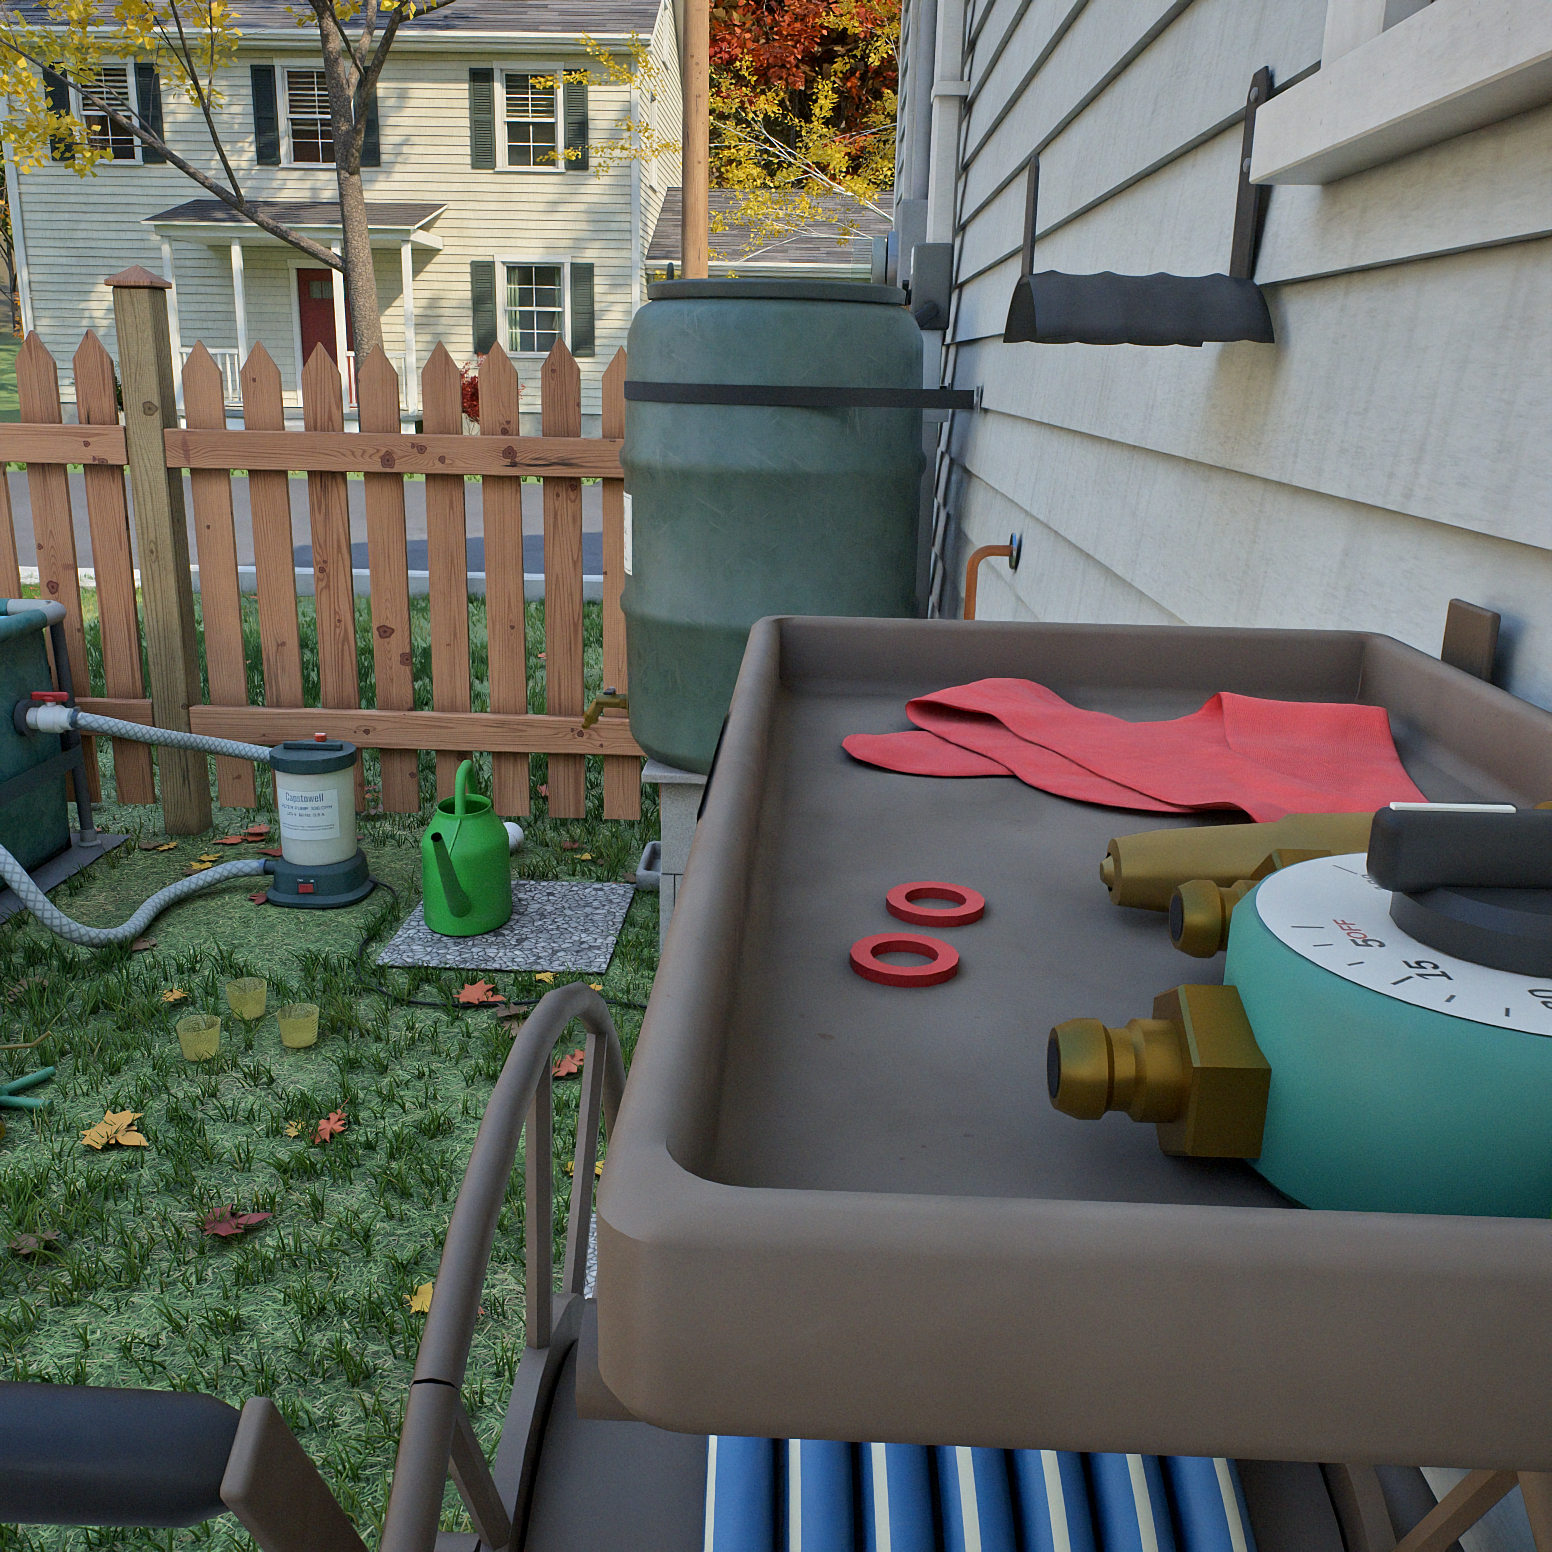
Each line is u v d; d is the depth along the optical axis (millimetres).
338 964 2818
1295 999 228
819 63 32794
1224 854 354
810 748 524
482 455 3321
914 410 2648
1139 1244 180
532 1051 428
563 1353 494
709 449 2526
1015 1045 297
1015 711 541
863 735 521
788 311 2463
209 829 3647
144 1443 364
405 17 15094
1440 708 530
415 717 3498
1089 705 602
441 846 2676
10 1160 2139
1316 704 556
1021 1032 303
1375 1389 182
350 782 3161
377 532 3416
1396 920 244
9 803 3138
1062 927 361
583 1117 563
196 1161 2126
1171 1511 429
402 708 3532
